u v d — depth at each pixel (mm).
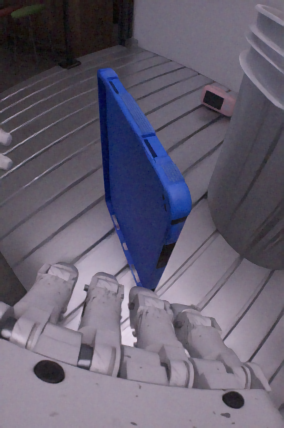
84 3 1634
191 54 713
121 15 732
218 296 374
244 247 390
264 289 380
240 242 391
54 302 73
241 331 343
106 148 342
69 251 402
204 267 399
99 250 406
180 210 153
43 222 427
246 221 351
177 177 156
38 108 600
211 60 676
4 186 463
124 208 343
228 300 370
